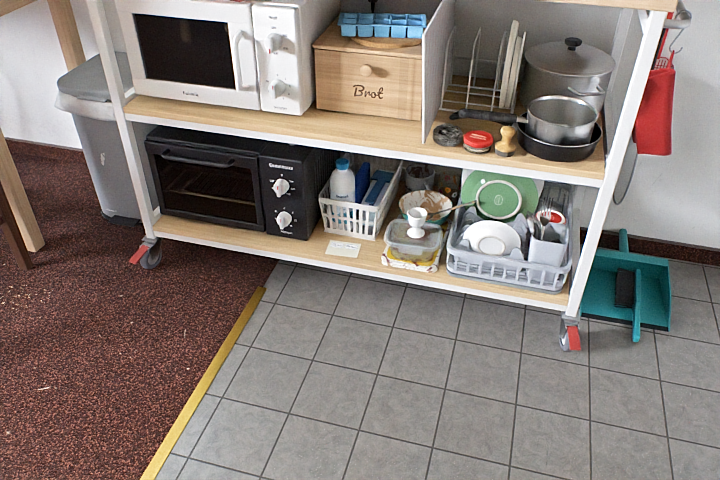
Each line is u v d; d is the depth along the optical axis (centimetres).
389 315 166.3
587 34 155.6
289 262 183.6
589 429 138.2
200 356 154.5
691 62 152.9
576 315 153.2
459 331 161.8
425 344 158.1
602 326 163.5
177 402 143.4
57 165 226.6
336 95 146.4
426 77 128.6
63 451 133.0
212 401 143.7
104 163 185.0
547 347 157.6
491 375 150.3
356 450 133.7
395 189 182.6
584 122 137.3
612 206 181.8
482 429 138.1
